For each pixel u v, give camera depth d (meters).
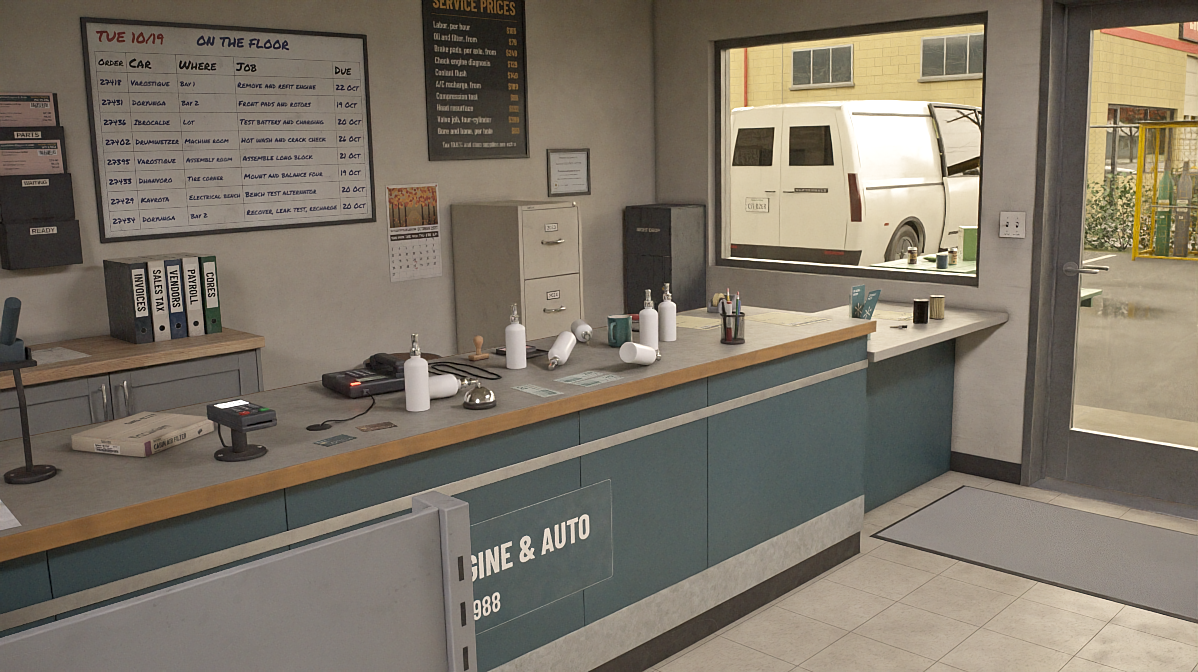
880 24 4.941
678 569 3.148
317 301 4.535
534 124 5.320
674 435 3.063
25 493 1.973
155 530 1.967
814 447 3.628
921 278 4.981
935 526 4.201
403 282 4.850
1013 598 3.518
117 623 0.806
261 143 4.262
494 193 5.182
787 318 3.851
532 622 2.725
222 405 2.203
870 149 10.787
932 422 4.751
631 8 5.732
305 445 2.280
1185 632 3.219
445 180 4.958
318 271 4.523
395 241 4.790
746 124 11.435
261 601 0.896
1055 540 4.010
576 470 2.781
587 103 5.572
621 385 2.819
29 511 1.868
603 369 3.020
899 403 4.500
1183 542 3.942
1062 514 4.292
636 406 2.927
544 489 2.703
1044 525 4.174
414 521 1.006
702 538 3.218
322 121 4.452
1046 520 4.229
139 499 1.929
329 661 0.953
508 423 2.540
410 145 4.793
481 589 2.583
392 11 4.641
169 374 3.575
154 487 2.000
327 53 4.431
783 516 3.534
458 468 2.489
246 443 2.212
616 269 5.876
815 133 10.812
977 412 4.808
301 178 4.411
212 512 2.047
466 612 1.054
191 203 4.077
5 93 3.545
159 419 2.393
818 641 3.253
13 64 3.557
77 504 1.904
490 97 5.093
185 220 4.067
